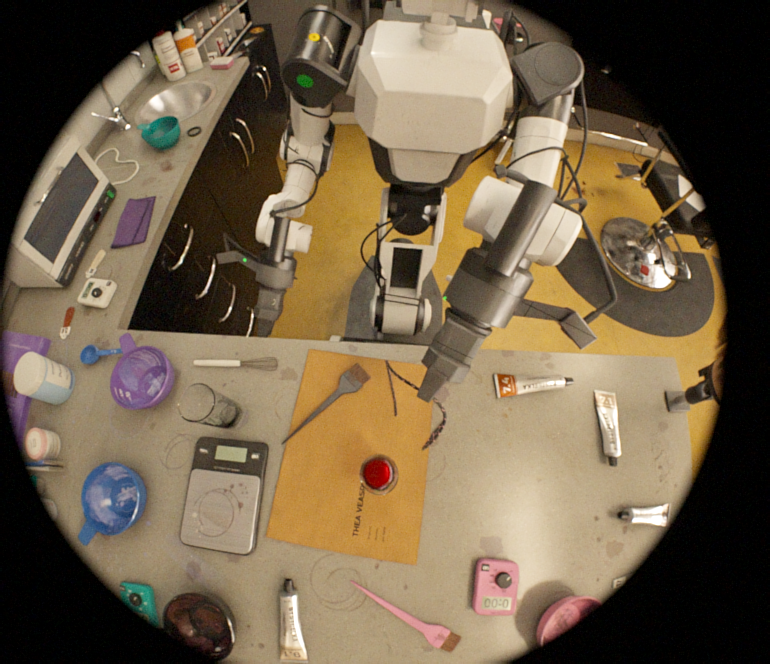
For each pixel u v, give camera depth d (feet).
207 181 3.404
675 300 5.492
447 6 1.257
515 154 1.789
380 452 1.868
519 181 1.162
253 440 1.924
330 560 1.652
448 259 5.973
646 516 1.567
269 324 2.424
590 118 6.851
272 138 6.419
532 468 1.817
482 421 1.939
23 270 2.129
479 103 1.564
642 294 5.555
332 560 1.652
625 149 7.374
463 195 6.636
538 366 2.071
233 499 1.724
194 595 1.413
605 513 1.685
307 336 5.401
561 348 5.207
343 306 5.619
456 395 2.009
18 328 2.287
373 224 6.354
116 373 1.935
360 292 5.085
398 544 1.666
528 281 1.132
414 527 1.699
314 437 1.910
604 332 5.303
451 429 1.926
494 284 1.123
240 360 2.136
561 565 1.588
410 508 1.741
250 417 1.981
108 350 2.113
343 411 1.969
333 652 1.450
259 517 1.746
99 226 2.696
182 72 3.729
